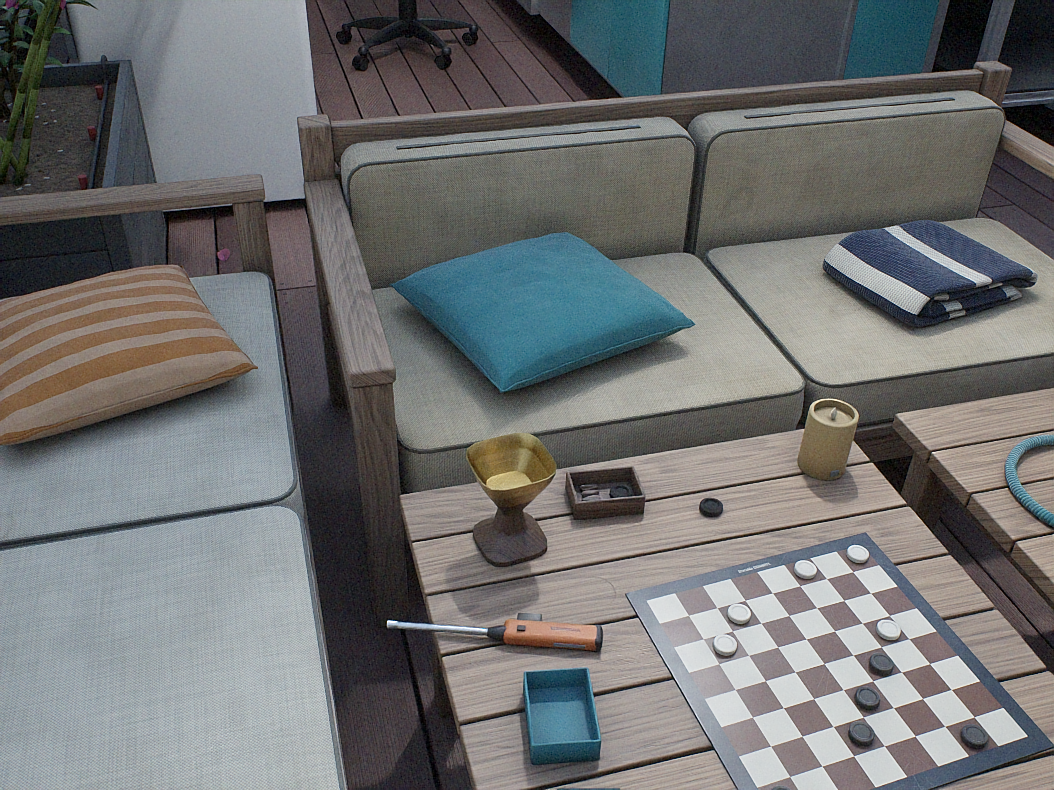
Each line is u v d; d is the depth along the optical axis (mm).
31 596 1337
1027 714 1169
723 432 1763
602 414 1691
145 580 1369
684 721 1154
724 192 2144
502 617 1274
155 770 1134
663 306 1797
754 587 1318
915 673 1210
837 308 1966
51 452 1572
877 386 1800
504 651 1231
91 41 2712
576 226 2095
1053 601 1344
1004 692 1190
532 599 1300
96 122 2451
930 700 1179
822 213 2239
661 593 1307
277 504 1517
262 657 1265
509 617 1275
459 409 1687
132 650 1270
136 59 2767
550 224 2075
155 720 1189
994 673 1216
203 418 1651
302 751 1161
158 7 2707
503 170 1982
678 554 1369
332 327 2102
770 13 3141
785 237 2248
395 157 1931
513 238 2071
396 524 1672
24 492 1503
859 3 3179
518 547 1350
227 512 1489
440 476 1646
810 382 1794
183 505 1495
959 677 1206
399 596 1770
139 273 1818
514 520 1344
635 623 1270
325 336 2221
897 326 1915
